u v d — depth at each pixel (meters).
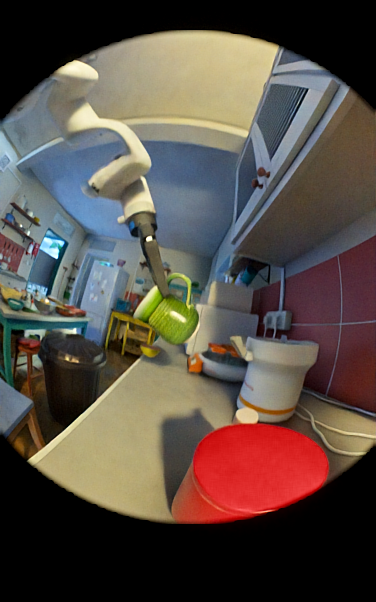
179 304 0.269
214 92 0.524
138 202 0.275
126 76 0.316
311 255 0.495
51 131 0.620
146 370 0.379
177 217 2.434
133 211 0.271
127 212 0.276
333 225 0.329
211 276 3.315
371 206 0.174
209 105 0.658
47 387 0.484
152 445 0.106
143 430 0.133
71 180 1.615
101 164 1.384
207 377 0.426
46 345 0.560
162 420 0.171
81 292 3.627
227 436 0.058
